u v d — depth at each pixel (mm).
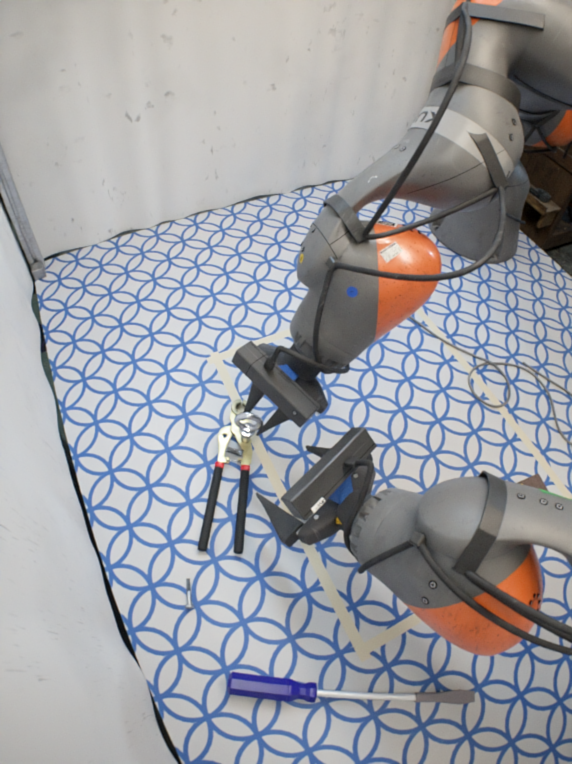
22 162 788
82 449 711
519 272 1029
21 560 345
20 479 423
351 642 565
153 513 659
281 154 1060
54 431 697
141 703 458
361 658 552
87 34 660
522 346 889
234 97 887
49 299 901
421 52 972
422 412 786
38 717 228
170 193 1006
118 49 706
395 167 483
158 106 832
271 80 898
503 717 499
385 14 861
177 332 863
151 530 644
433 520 381
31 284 910
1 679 212
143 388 786
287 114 976
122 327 864
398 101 1071
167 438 733
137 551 624
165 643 552
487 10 424
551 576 618
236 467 711
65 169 839
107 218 978
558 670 533
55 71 680
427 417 780
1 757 170
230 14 738
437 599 370
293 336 588
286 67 884
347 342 558
